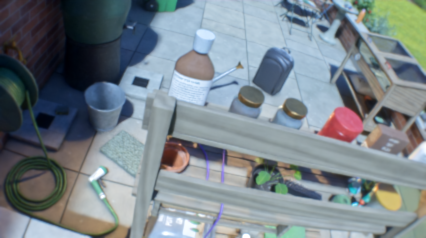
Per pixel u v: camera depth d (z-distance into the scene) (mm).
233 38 3658
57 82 2303
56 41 2252
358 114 3226
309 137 694
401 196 1876
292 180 1142
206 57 646
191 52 644
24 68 1216
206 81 667
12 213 1041
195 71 649
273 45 3838
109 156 1935
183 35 3381
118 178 1853
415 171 769
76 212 1597
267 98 2926
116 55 2299
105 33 2016
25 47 1747
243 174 1101
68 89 2283
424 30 10230
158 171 786
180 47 3173
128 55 2824
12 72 1212
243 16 4279
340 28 4841
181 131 708
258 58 3461
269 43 3847
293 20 4799
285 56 2785
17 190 1541
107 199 1724
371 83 2704
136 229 1001
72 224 1536
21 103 1300
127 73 2564
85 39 1995
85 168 1830
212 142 727
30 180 1634
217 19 3948
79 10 1814
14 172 1616
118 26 2068
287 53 2818
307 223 1008
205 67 650
